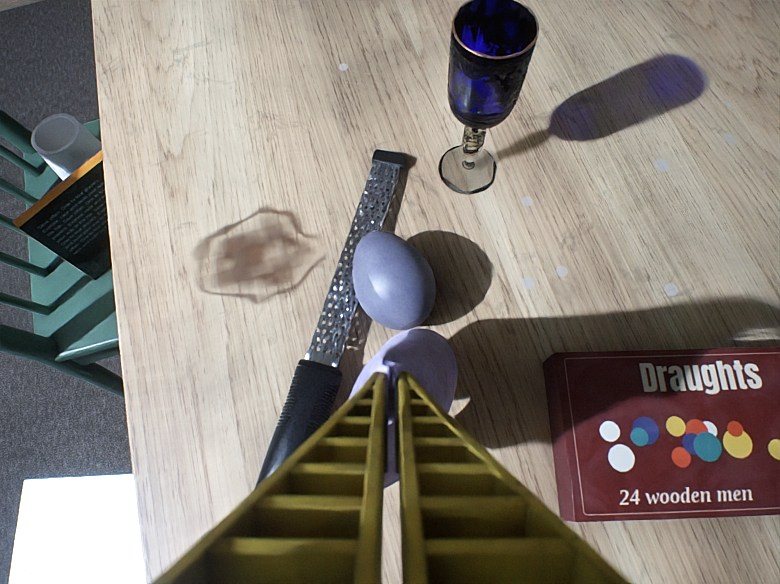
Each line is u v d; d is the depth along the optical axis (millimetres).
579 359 362
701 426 343
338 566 83
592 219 440
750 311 407
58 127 701
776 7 525
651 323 406
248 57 515
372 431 130
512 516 96
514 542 85
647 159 460
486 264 427
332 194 455
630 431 344
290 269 430
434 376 250
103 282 762
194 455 378
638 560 346
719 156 460
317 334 394
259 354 405
